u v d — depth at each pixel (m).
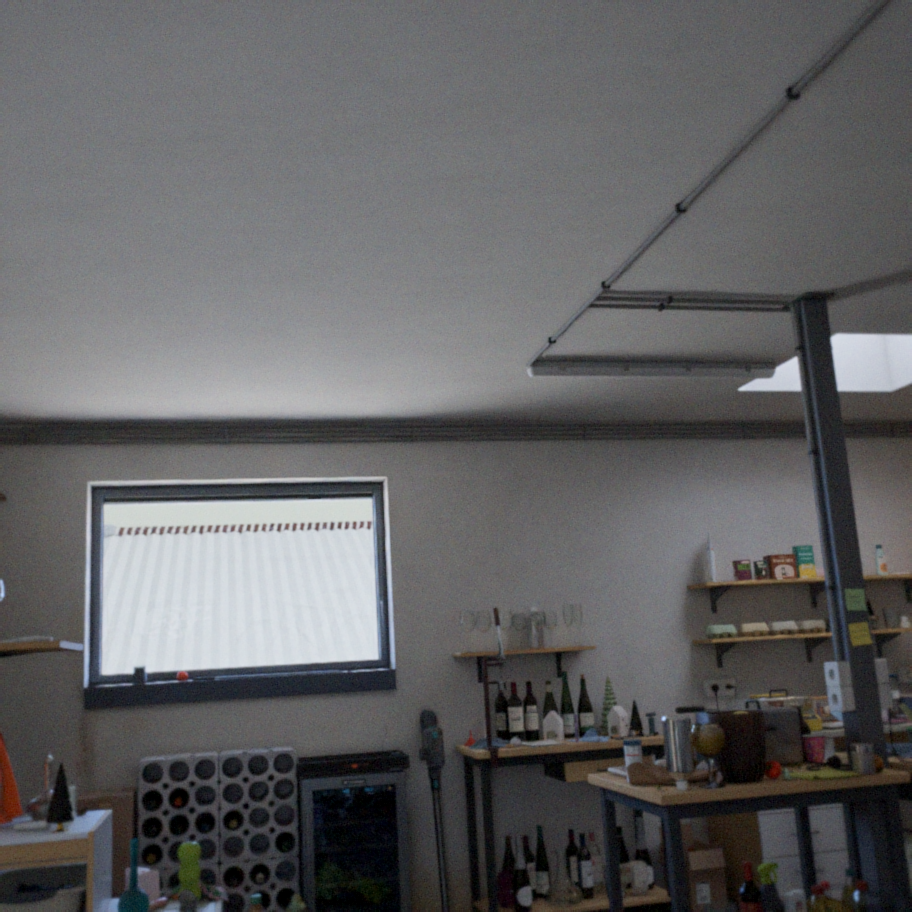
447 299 3.663
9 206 2.758
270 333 3.923
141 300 3.502
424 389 4.860
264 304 3.608
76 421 5.085
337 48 2.137
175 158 2.553
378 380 4.660
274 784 4.770
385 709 5.186
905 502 6.089
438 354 4.316
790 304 3.867
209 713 5.000
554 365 4.495
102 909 2.858
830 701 3.609
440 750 5.203
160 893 2.997
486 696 4.912
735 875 5.125
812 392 3.783
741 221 3.132
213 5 1.976
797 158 2.742
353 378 4.604
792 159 2.746
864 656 3.586
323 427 5.396
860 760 3.234
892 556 5.995
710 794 3.080
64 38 2.051
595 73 2.284
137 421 5.155
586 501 5.652
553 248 3.257
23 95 2.242
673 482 5.789
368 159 2.614
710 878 5.020
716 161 2.733
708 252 3.364
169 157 2.546
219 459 5.263
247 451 5.303
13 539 4.969
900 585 5.967
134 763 4.881
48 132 2.398
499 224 3.053
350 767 4.745
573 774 4.901
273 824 4.733
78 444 5.127
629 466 5.751
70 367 4.204
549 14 2.064
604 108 2.433
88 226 2.907
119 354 4.072
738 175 2.822
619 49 2.198
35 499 5.029
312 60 2.174
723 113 2.488
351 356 4.274
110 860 3.063
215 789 4.713
